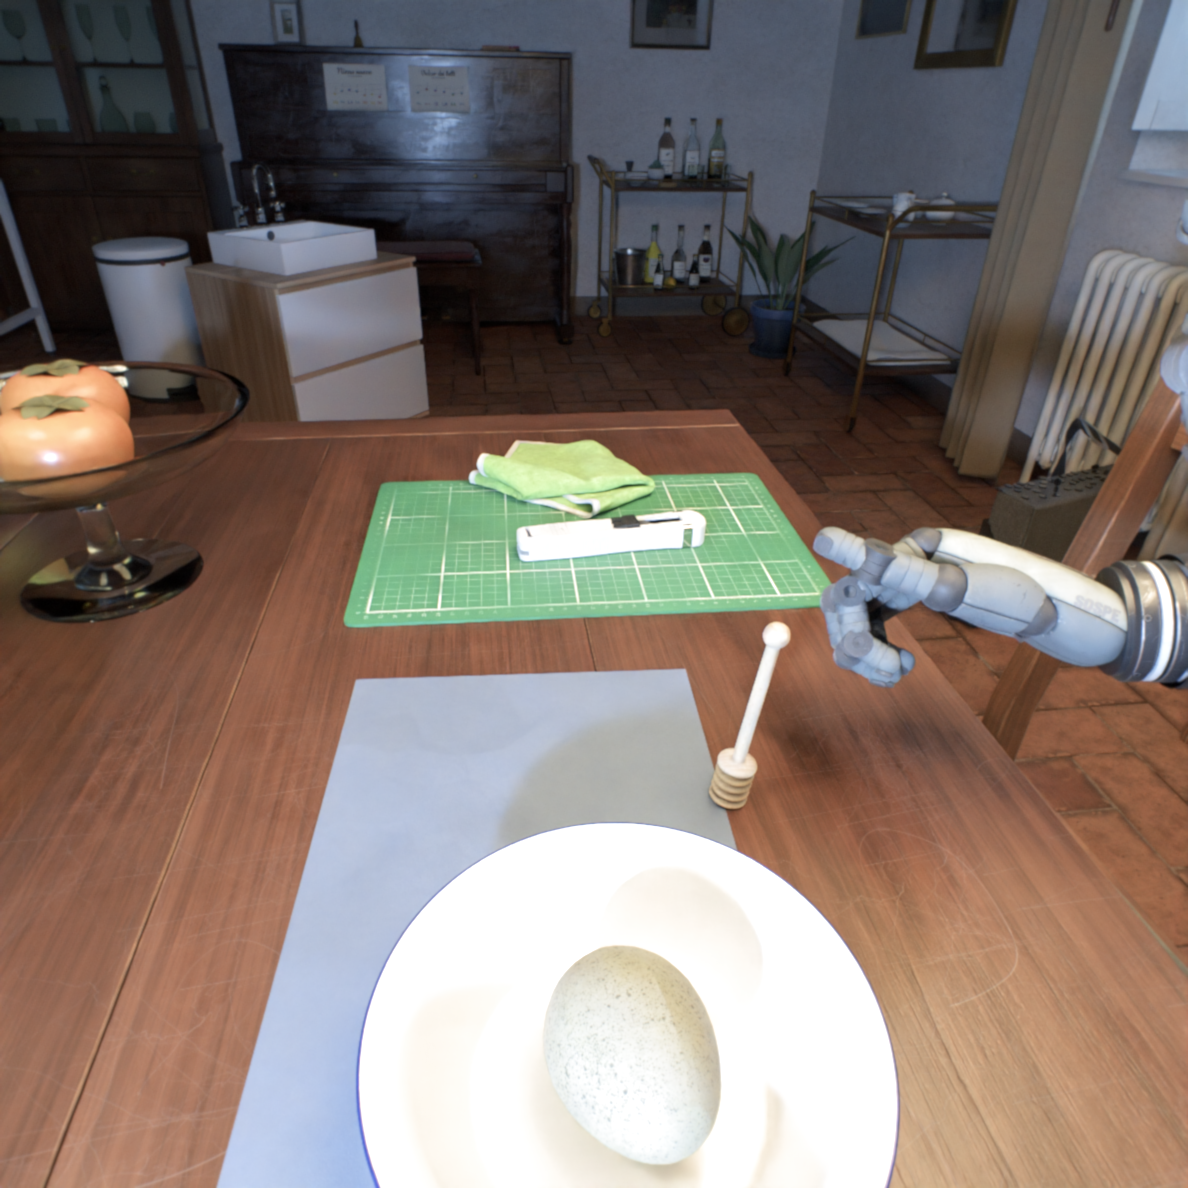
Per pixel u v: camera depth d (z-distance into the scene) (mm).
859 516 2481
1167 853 1391
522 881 344
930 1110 303
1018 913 377
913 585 385
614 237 4396
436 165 3593
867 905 379
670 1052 260
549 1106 298
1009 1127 299
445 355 3882
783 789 442
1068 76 2082
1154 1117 302
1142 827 1440
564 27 3878
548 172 3655
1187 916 1285
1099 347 2246
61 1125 294
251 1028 325
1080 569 831
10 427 487
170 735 469
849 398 3440
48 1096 302
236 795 431
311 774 445
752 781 446
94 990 337
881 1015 289
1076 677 1810
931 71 3251
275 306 2498
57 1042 319
